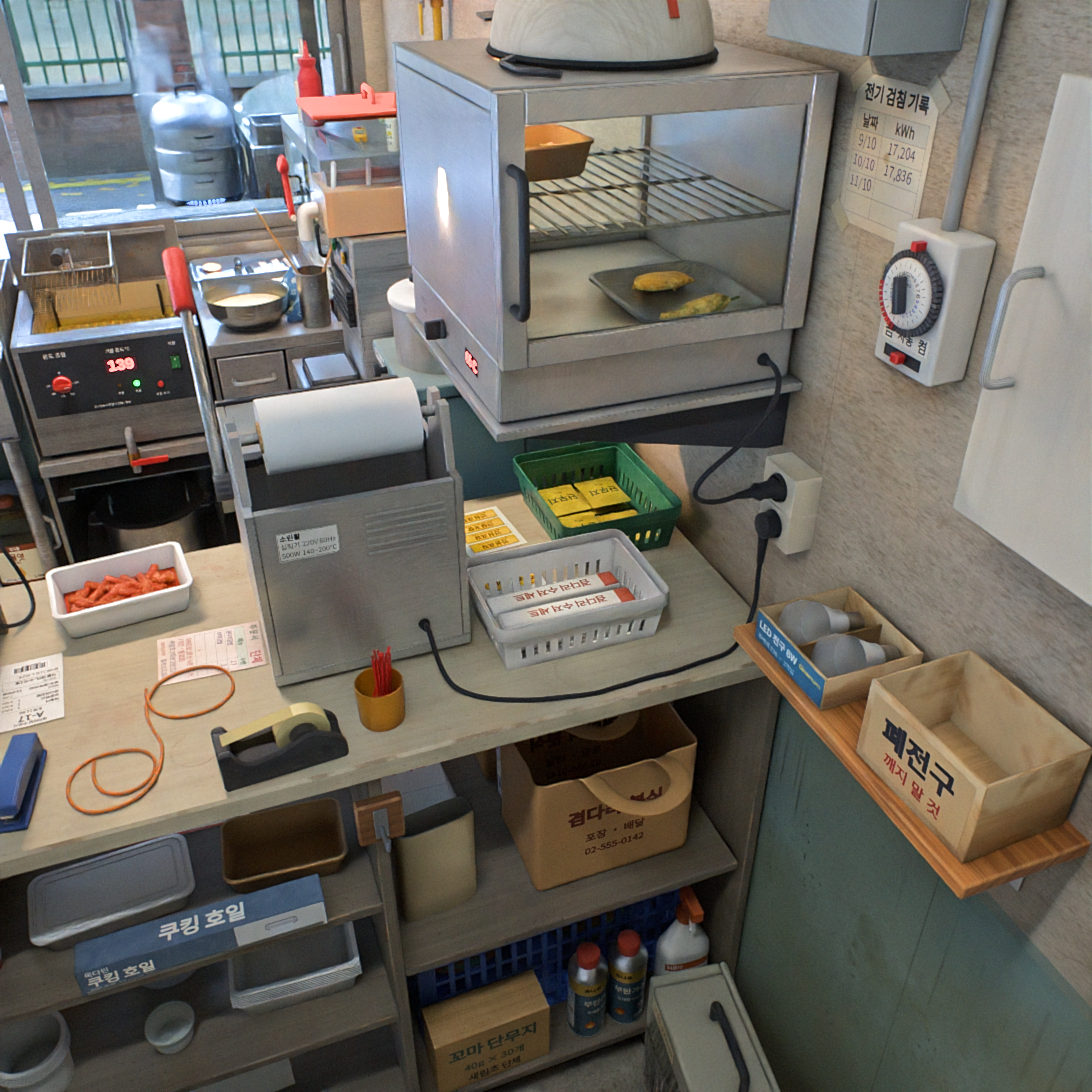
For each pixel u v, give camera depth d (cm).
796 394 128.7
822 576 131.3
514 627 140.4
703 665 138.7
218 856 146.6
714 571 157.8
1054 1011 106.1
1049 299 76.8
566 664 139.0
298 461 121.5
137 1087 144.7
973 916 115.7
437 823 153.3
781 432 132.5
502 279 105.4
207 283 282.2
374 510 125.2
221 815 119.2
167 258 139.8
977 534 102.9
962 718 108.0
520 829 162.3
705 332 117.6
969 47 91.5
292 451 120.1
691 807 175.4
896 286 96.7
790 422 131.2
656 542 162.5
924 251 95.6
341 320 263.7
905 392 109.0
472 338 119.7
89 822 115.6
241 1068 147.3
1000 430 84.1
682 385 122.5
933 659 113.4
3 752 125.1
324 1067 175.1
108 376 246.9
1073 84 71.2
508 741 129.8
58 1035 146.4
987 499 87.1
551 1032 180.3
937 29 90.5
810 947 154.7
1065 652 94.9
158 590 149.5
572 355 113.0
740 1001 159.0
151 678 136.7
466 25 221.1
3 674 137.3
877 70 103.3
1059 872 101.4
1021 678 101.0
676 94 101.8
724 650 141.5
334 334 259.6
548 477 175.9
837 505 125.0
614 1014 181.0
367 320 228.0
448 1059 166.1
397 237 220.9
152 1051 149.2
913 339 99.4
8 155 280.5
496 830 171.2
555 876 159.5
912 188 101.7
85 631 143.6
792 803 151.1
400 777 178.3
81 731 128.1
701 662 138.4
